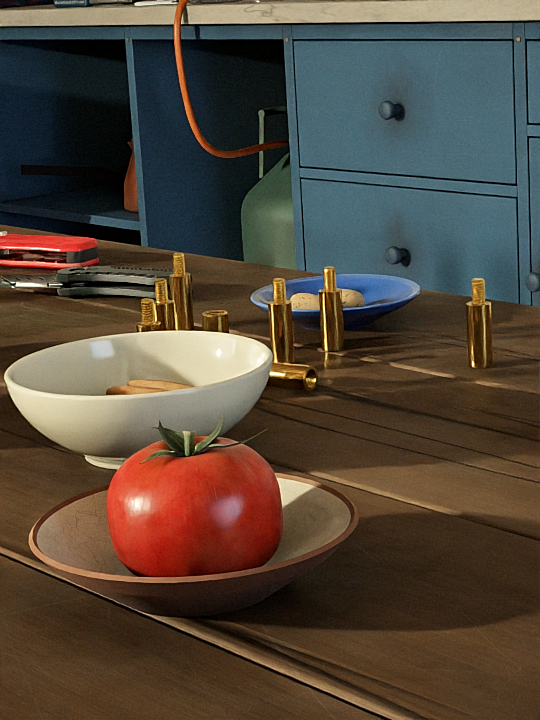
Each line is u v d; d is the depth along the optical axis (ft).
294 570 1.936
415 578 2.080
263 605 2.024
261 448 2.662
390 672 1.817
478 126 8.864
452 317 3.497
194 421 2.490
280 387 3.000
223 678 1.828
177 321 3.514
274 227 11.027
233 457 2.007
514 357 3.135
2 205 12.681
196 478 1.970
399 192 9.411
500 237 8.903
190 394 2.460
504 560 2.121
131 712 1.759
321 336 3.275
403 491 2.411
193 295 3.886
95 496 2.208
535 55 8.476
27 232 4.946
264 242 11.109
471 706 1.725
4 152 12.720
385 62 9.290
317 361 3.197
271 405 2.909
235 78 11.635
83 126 13.157
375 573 2.105
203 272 4.158
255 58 11.727
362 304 3.456
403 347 3.265
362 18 9.241
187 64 11.344
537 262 8.742
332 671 1.828
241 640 1.925
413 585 2.058
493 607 1.975
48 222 13.069
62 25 11.449
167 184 11.377
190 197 11.523
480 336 3.048
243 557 1.986
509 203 8.807
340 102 9.628
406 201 9.383
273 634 1.937
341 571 2.118
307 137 9.902
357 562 2.146
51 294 4.008
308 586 2.075
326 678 1.812
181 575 1.979
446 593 2.026
